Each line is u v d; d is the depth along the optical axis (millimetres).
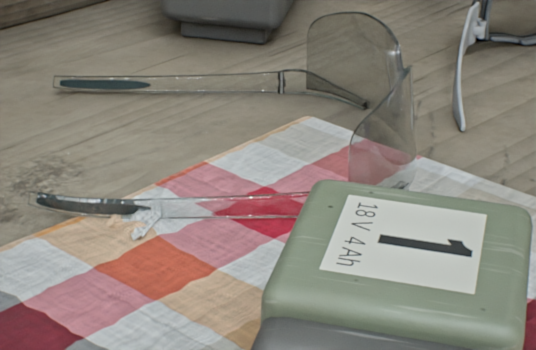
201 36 694
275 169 536
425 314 321
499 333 317
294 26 725
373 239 355
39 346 403
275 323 328
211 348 404
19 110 589
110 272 448
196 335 411
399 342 321
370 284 332
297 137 569
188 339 409
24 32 693
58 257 455
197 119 589
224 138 569
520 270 345
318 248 350
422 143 574
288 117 596
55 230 476
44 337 408
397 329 323
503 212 376
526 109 618
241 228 484
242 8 668
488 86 646
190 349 403
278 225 487
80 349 402
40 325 414
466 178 536
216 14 673
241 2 667
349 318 325
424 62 677
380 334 324
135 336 410
